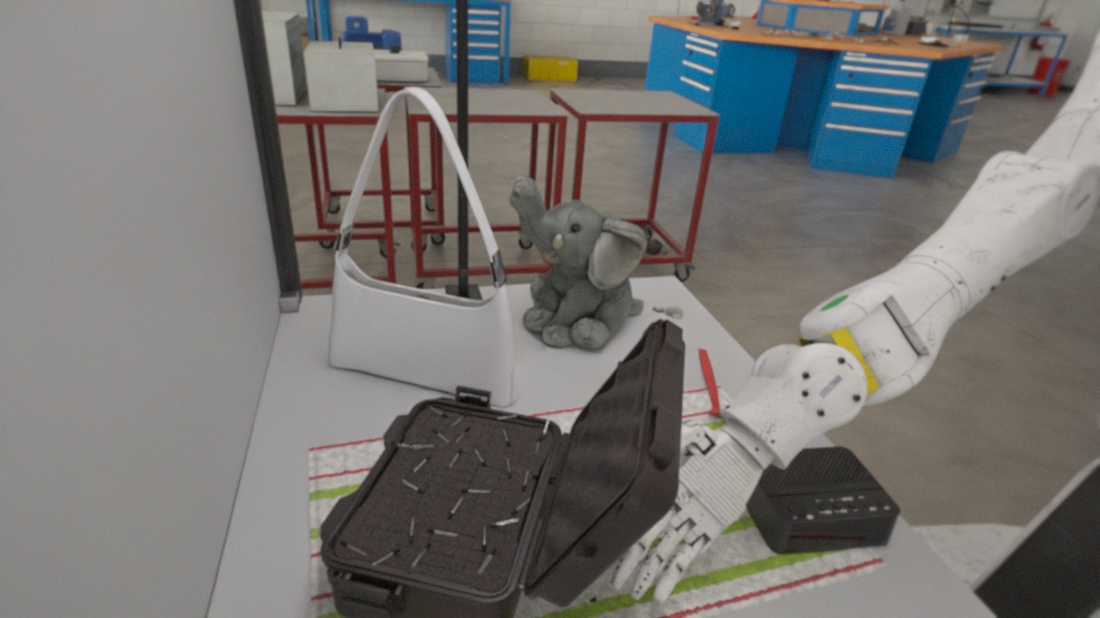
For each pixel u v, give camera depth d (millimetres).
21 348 310
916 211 4029
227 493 653
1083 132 709
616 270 953
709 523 590
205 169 652
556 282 987
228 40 792
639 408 518
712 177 4429
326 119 2129
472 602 503
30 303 321
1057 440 2026
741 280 2951
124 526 410
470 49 7027
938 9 8828
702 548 593
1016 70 9587
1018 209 649
